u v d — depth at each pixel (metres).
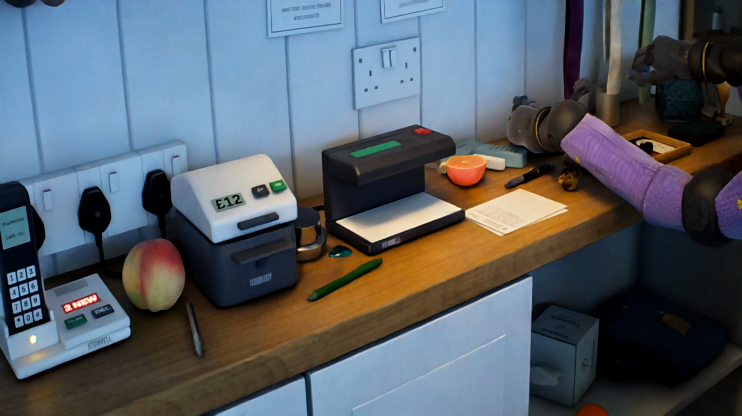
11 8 1.049
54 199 1.100
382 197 1.280
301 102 1.346
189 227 1.077
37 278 0.916
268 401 0.958
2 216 0.877
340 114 1.396
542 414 1.597
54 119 1.114
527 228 1.219
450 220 1.235
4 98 1.067
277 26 1.288
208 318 1.019
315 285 1.088
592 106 1.781
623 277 1.953
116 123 1.169
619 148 1.198
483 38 1.553
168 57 1.197
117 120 1.169
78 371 0.915
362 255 1.165
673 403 1.591
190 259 1.098
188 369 0.913
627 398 1.621
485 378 1.172
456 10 1.501
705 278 1.814
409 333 1.068
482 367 1.163
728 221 1.030
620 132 1.625
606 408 1.597
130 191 1.165
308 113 1.358
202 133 1.253
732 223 1.027
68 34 1.102
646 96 1.691
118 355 0.945
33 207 1.076
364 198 1.259
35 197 1.084
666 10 1.880
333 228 1.227
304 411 0.992
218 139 1.271
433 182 1.419
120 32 1.150
